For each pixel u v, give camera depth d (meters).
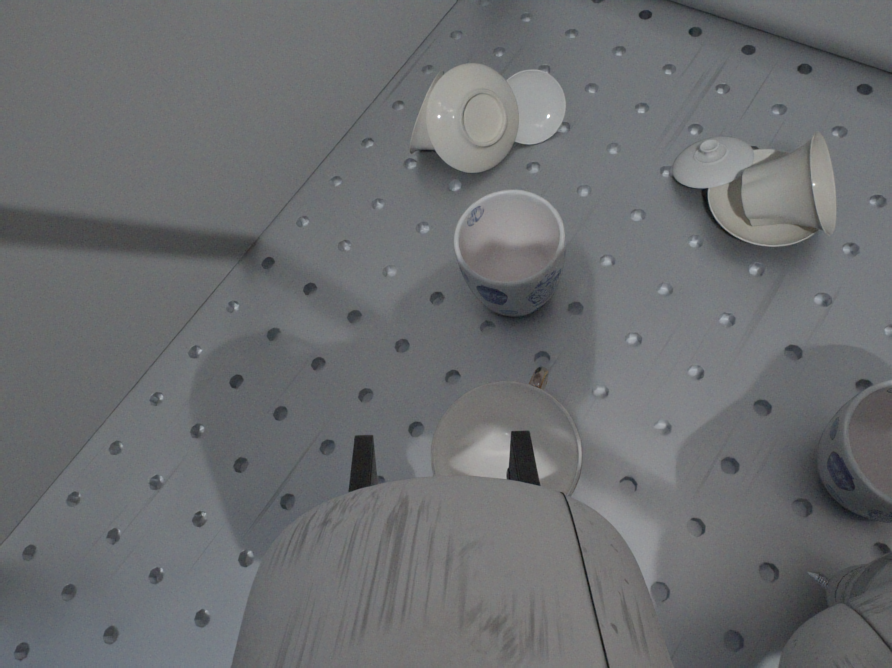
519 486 0.121
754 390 0.488
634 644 0.101
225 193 0.554
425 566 0.103
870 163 0.543
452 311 0.553
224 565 0.502
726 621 0.433
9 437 0.494
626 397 0.501
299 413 0.540
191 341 0.584
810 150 0.463
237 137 0.535
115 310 0.518
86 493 0.544
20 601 0.517
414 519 0.111
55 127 0.409
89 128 0.428
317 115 0.600
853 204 0.532
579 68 0.631
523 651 0.092
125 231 0.490
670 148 0.580
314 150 0.620
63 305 0.477
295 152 0.600
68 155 0.425
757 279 0.521
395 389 0.535
